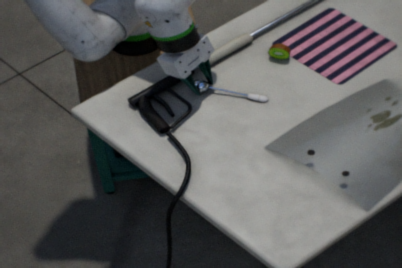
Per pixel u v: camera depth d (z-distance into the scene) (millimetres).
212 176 2113
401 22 2417
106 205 2880
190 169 2103
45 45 3295
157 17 1972
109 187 2853
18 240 2800
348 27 2402
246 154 2152
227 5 3421
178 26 2007
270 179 2109
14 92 3160
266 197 2079
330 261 2760
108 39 2174
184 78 2151
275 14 2432
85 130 3060
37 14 2099
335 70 2310
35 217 2852
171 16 1978
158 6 1951
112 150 2838
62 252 2776
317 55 2341
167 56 2107
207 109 2233
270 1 2462
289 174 2117
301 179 2109
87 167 2969
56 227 2830
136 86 2277
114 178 2798
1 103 3130
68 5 2088
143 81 2287
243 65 2321
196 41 2076
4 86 3177
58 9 2080
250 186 2097
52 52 3274
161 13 1963
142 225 2836
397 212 2867
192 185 2098
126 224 2838
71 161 2983
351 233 2820
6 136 3044
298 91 2269
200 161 2139
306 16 2428
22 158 2989
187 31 2033
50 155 2997
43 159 2987
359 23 2411
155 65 2319
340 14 2431
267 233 2021
